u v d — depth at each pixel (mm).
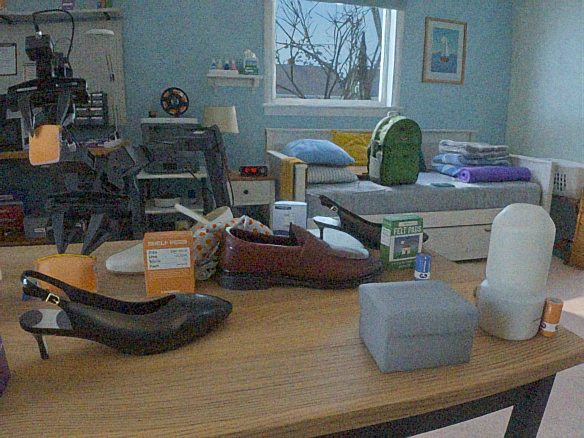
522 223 477
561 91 3180
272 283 674
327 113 3381
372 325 469
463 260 2935
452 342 448
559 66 3163
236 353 476
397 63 3437
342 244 884
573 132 3101
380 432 451
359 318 562
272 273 648
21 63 2683
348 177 2785
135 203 3166
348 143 3313
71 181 3003
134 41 2888
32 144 668
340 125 3450
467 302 462
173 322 477
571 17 2964
